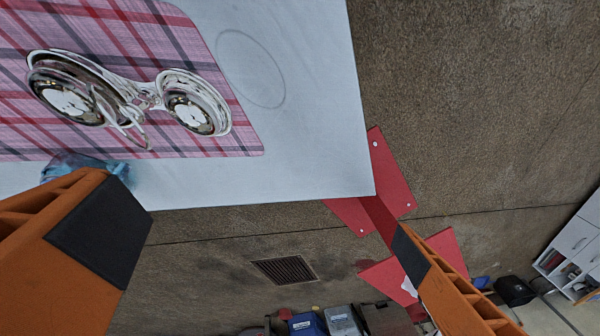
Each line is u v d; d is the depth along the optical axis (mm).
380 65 715
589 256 1747
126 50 199
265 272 1390
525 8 695
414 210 1292
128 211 58
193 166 289
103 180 53
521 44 769
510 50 775
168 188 302
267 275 1419
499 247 1941
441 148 1013
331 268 1540
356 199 1109
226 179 313
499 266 2279
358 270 1650
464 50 740
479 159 1119
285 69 237
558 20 741
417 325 2555
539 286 2831
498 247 1937
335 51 236
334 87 260
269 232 1144
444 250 646
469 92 851
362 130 307
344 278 1688
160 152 266
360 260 1552
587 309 2922
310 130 290
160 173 285
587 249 1740
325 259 1442
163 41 200
